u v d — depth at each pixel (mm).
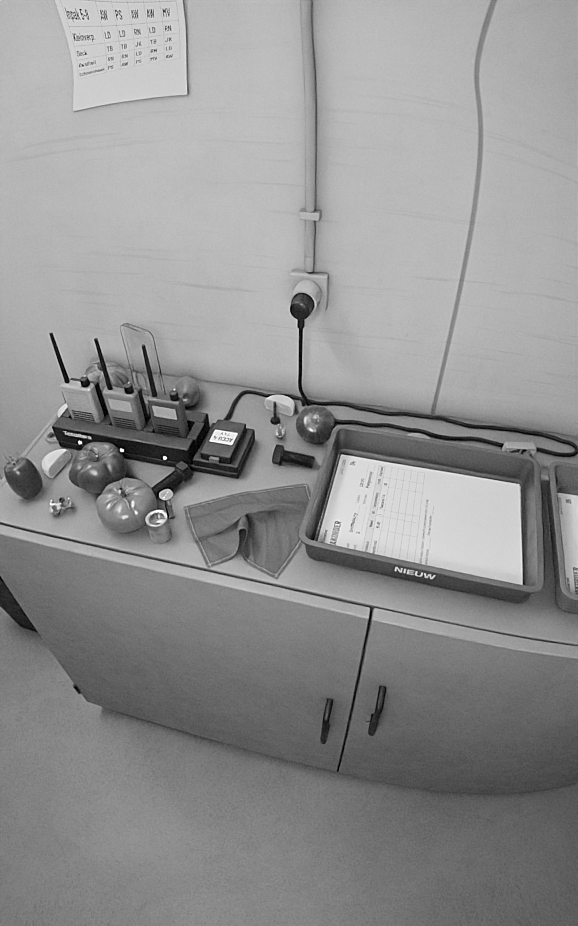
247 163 811
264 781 1318
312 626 799
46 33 685
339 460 943
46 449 993
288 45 644
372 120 717
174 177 855
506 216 760
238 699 1077
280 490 906
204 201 872
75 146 846
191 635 929
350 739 1075
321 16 590
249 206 859
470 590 750
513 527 832
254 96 731
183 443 920
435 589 768
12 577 967
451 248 820
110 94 756
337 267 891
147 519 819
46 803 1247
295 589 779
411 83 650
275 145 781
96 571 860
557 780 1078
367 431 928
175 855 1171
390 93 676
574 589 751
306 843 1199
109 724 1425
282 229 871
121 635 1010
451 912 1001
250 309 989
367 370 1012
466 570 781
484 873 1048
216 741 1392
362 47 617
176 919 1008
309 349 1014
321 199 822
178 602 858
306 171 782
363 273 887
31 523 873
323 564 803
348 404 1049
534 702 795
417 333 934
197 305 1013
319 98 712
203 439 957
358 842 1192
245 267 935
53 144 847
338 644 815
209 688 1077
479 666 756
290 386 1085
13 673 1524
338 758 1177
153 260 972
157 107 772
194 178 848
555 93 578
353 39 607
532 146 658
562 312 835
